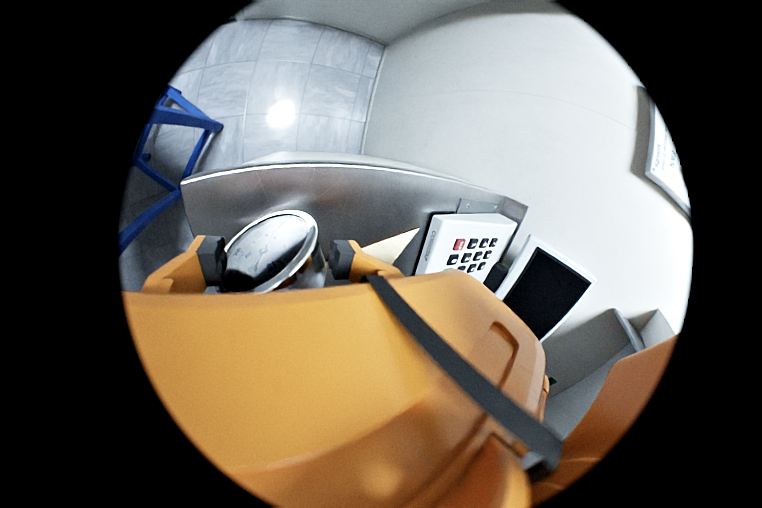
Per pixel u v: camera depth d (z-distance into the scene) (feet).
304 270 0.202
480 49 0.790
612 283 0.546
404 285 0.194
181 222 1.097
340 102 2.133
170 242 0.961
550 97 0.605
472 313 0.193
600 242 0.624
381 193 0.447
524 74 0.657
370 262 0.264
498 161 1.156
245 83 0.898
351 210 0.416
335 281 0.506
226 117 1.023
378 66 1.981
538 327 0.843
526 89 0.720
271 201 0.270
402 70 1.646
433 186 0.560
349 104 2.249
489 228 0.747
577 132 0.566
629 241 0.419
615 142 0.344
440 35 0.974
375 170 0.396
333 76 1.730
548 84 0.557
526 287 0.875
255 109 1.305
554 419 0.537
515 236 1.147
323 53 1.319
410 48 1.379
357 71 1.878
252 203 0.242
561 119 0.623
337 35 1.160
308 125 2.066
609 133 0.356
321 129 2.252
